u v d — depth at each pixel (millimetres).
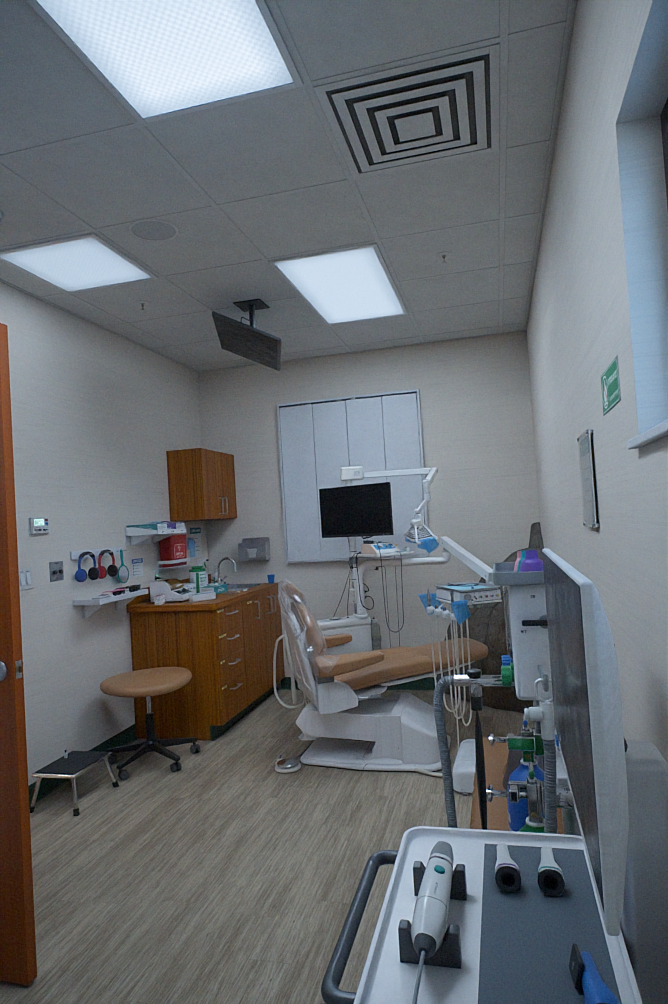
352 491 4482
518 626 1279
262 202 2775
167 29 1775
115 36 1789
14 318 3527
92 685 3973
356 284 3787
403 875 915
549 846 933
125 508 4453
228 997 1917
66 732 3714
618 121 1393
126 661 4343
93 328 4230
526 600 1276
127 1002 1922
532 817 1212
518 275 3824
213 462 5189
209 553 5649
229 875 2589
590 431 2013
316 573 5404
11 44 1805
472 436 5101
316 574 5404
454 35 1873
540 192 2835
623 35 1276
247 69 1949
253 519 5551
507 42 1911
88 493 4062
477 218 3049
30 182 2509
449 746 3827
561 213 2416
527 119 2298
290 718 4624
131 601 4414
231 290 3784
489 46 1919
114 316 4109
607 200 1544
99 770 3831
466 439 5112
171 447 5145
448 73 2016
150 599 4486
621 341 1494
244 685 4617
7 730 2037
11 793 2030
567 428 2698
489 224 3121
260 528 5534
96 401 4209
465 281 3870
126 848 2862
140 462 4681
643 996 721
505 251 3458
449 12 1786
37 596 3557
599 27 1500
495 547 5045
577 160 1954
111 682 3811
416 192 2769
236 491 5594
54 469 3764
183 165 2456
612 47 1380
